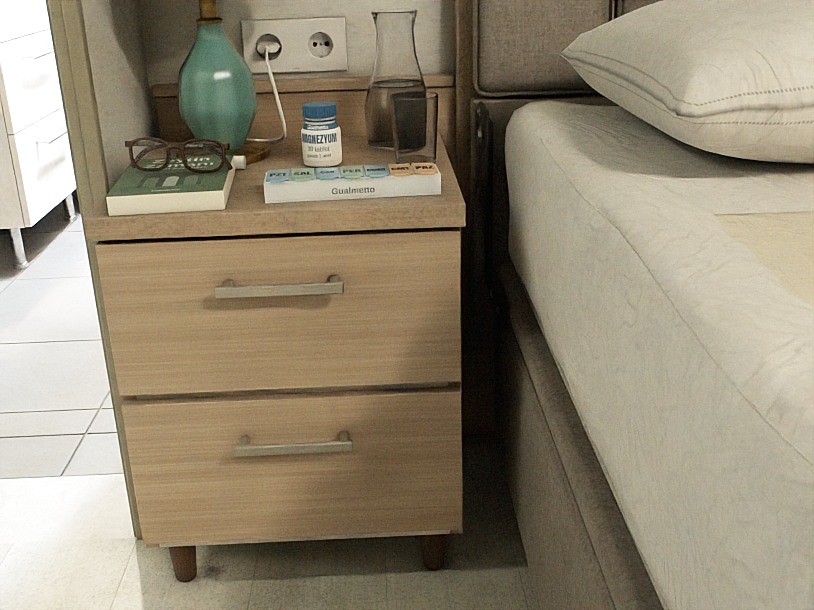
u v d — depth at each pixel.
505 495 1.517
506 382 1.387
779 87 0.833
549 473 1.045
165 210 1.092
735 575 0.476
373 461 1.226
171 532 1.256
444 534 1.323
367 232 1.116
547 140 1.114
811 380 0.496
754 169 0.952
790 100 0.834
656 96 0.911
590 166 0.957
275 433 1.205
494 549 1.386
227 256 1.113
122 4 1.333
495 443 1.673
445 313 1.151
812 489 0.427
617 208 0.827
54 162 2.789
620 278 0.736
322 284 1.095
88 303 2.388
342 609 1.272
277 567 1.361
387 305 1.144
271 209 1.094
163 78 1.465
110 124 1.248
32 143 2.617
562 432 0.974
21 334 2.210
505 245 1.500
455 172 1.514
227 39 1.306
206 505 1.242
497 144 1.438
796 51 0.840
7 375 2.001
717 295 0.615
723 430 0.508
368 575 1.338
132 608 1.287
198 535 1.260
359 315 1.148
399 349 1.167
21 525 1.480
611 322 0.752
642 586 0.736
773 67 0.832
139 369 1.165
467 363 1.643
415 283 1.135
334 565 1.362
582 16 1.350
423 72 1.476
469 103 1.447
